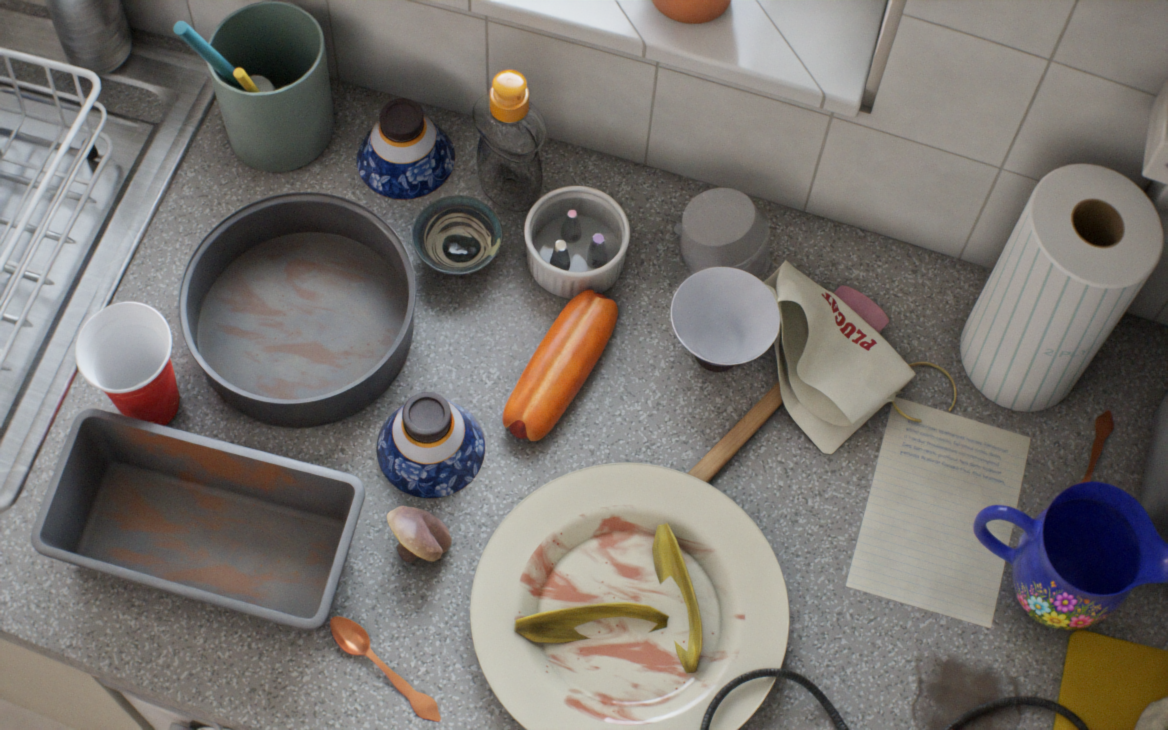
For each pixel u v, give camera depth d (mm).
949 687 1229
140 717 1678
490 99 1288
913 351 1361
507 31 1319
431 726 1202
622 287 1377
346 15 1367
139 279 1363
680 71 1295
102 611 1230
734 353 1334
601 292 1370
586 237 1389
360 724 1201
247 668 1216
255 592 1241
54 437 1294
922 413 1335
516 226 1400
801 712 1218
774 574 1243
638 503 1269
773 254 1398
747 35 1265
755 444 1317
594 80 1343
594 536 1269
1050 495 1306
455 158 1429
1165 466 1232
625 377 1340
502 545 1246
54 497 1198
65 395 1311
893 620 1254
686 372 1344
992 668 1238
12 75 1362
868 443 1321
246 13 1349
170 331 1342
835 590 1263
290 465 1218
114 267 1363
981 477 1311
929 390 1345
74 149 1423
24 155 1422
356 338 1344
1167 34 1065
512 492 1290
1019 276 1199
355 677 1217
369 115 1447
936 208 1348
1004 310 1242
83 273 1362
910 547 1281
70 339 1332
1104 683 1231
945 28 1144
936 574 1272
